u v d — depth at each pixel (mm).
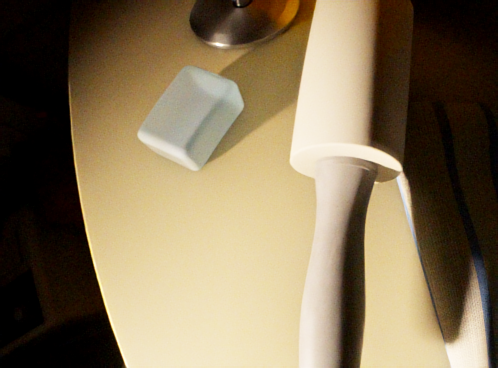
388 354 186
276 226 159
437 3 131
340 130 107
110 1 94
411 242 172
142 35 111
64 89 262
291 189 155
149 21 108
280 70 135
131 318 158
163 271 155
